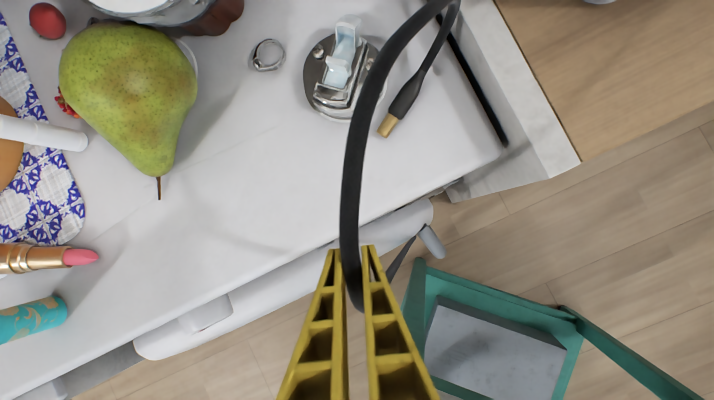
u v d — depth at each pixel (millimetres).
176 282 299
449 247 1088
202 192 295
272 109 285
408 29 134
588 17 218
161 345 472
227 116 291
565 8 220
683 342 989
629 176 1010
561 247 1038
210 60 294
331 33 278
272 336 1177
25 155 320
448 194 1047
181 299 298
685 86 210
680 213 990
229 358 1201
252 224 288
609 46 216
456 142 263
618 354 706
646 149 1003
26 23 322
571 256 1034
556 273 1040
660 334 998
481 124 260
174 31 299
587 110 218
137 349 519
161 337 463
